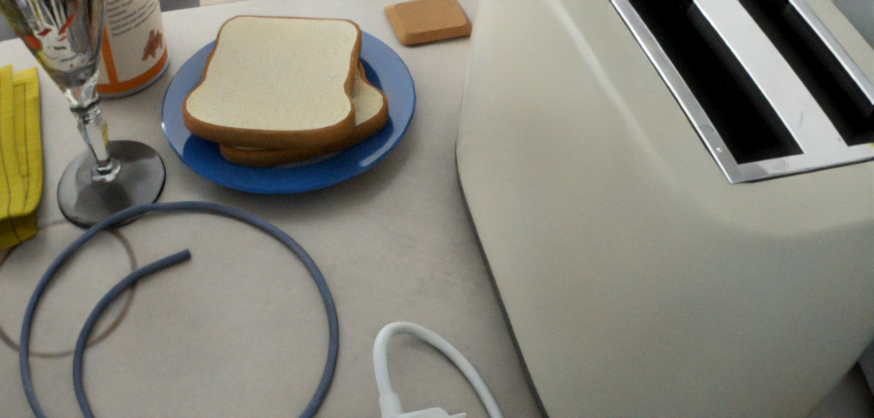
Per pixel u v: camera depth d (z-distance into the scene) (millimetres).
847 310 278
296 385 411
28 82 537
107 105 534
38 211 471
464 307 449
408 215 488
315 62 512
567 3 317
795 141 275
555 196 336
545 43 326
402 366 423
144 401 396
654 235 269
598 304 314
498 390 417
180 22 597
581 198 312
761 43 311
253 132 471
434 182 506
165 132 497
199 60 544
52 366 403
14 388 391
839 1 397
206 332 427
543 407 394
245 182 475
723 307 260
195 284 446
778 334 272
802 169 265
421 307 447
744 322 263
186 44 580
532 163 357
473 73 427
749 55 304
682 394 300
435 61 580
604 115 288
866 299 278
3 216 436
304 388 410
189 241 465
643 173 270
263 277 452
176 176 496
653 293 278
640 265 280
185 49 576
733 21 319
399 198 496
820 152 271
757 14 366
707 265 255
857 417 411
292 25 536
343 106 488
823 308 269
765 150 296
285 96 491
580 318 332
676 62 352
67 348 411
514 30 355
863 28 381
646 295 282
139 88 543
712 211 251
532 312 387
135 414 391
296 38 527
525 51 346
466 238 479
